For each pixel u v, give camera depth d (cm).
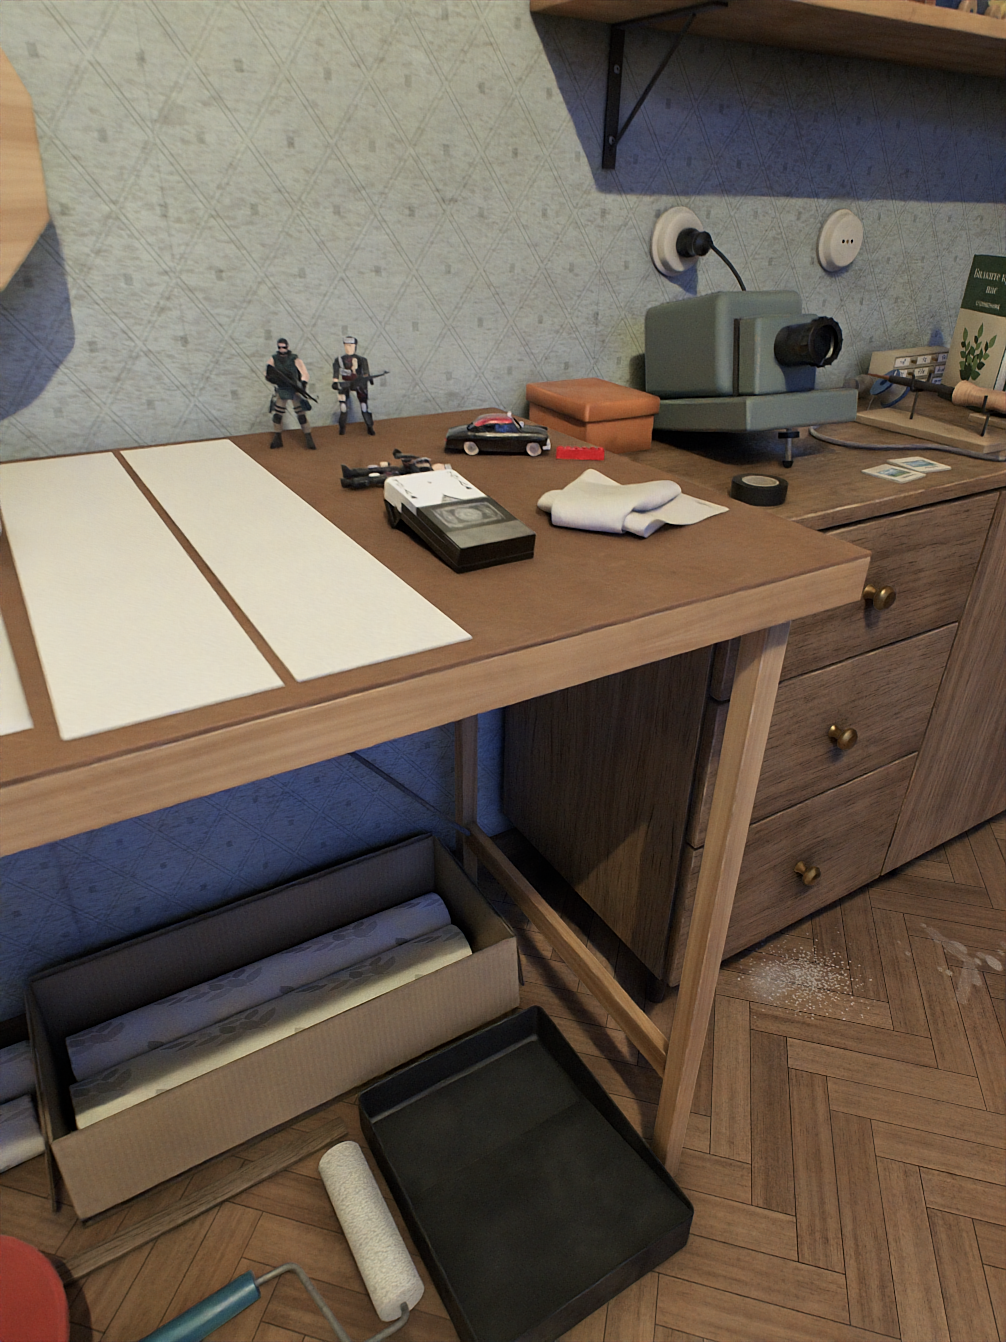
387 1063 108.1
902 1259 94.7
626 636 53.8
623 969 129.7
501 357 107.4
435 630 50.5
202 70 78.8
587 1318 89.1
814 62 112.6
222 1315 85.4
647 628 54.5
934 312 146.5
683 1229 92.4
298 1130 106.4
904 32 97.6
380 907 131.9
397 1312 87.8
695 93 105.6
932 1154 105.2
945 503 95.4
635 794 106.1
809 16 90.4
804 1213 98.8
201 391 90.7
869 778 113.7
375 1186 96.7
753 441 108.8
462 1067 113.1
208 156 81.9
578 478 74.8
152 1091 104.2
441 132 92.0
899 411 120.7
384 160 90.3
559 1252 90.3
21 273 78.3
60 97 74.4
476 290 101.8
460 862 132.4
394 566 59.4
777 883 112.9
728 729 71.5
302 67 82.8
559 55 95.0
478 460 83.8
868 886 146.5
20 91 63.5
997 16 108.1
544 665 51.2
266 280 89.4
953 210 138.2
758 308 95.9
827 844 115.6
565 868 126.9
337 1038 102.7
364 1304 89.9
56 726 41.0
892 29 96.1
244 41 79.5
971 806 136.0
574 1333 87.9
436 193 94.5
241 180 84.2
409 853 130.1
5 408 82.2
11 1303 79.0
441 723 48.9
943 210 137.0
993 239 146.3
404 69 87.5
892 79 120.4
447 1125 106.9
